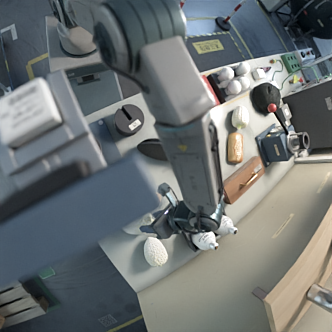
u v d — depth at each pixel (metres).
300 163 0.840
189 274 0.562
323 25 1.691
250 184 0.694
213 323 0.325
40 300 1.006
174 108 0.168
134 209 0.083
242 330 0.268
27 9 1.136
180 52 0.164
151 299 0.509
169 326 0.369
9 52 1.099
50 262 0.069
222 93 0.686
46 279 1.107
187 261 0.639
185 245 0.640
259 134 0.777
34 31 1.171
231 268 0.491
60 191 0.081
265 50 2.060
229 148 0.704
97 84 1.096
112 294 1.264
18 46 1.126
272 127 0.810
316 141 0.769
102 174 0.081
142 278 0.581
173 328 0.358
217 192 0.278
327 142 0.702
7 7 1.062
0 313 0.810
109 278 1.272
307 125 0.789
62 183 0.080
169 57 0.161
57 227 0.072
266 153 0.781
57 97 0.129
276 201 0.688
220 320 0.325
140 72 0.181
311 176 0.669
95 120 0.568
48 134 0.126
